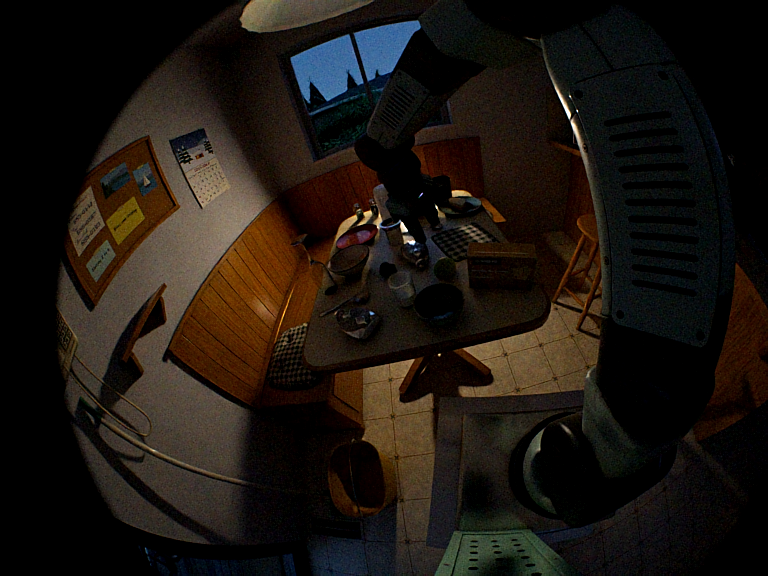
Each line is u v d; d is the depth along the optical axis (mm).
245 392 800
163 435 317
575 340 1229
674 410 62
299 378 852
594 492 104
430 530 392
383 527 787
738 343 342
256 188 1048
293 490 673
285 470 876
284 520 679
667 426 66
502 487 265
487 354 1302
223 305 770
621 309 84
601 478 108
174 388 436
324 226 1633
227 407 679
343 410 944
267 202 1178
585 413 136
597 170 67
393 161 290
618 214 68
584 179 1338
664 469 94
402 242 822
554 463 163
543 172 1490
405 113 181
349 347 565
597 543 500
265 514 597
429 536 382
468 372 1255
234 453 618
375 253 818
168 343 451
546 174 1504
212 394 619
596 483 107
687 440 601
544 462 191
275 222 1252
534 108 1068
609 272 86
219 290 752
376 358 532
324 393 821
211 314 689
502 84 938
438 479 477
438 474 485
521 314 532
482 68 112
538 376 1151
